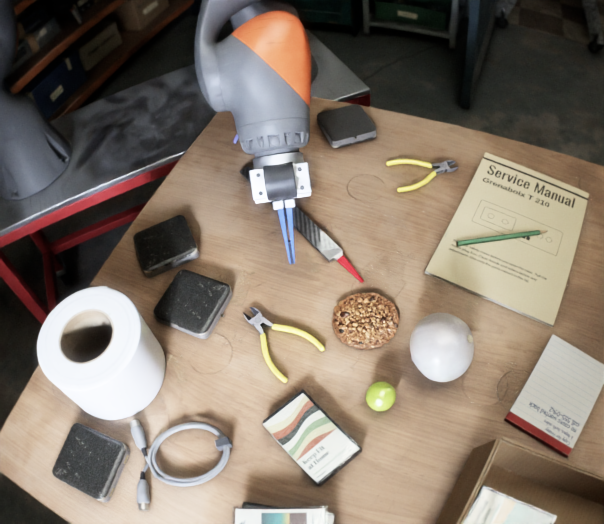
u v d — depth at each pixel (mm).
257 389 668
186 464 610
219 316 737
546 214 791
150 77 2646
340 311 719
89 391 575
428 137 935
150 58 2786
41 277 1859
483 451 524
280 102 661
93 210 2051
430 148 916
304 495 575
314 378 671
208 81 661
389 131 954
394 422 622
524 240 764
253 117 669
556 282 711
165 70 2671
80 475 584
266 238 823
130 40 2693
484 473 489
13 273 1219
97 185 1154
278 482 588
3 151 1073
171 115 1287
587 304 688
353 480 581
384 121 973
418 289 738
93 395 585
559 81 2338
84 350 677
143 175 1188
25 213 1128
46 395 681
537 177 844
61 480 582
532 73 2388
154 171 1194
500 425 600
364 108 1003
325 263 782
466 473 531
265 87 653
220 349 710
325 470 578
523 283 717
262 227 837
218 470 596
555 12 2848
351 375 668
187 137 1221
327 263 782
